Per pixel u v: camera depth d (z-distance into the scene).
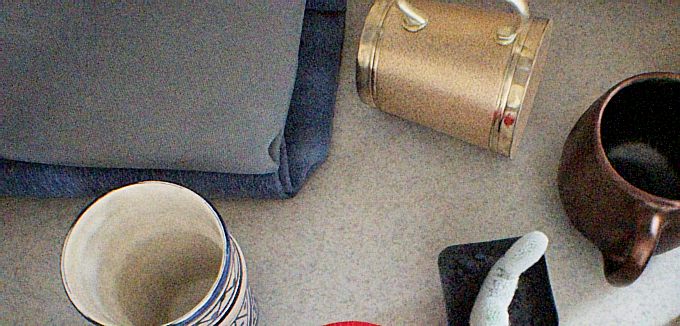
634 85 0.379
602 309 0.419
